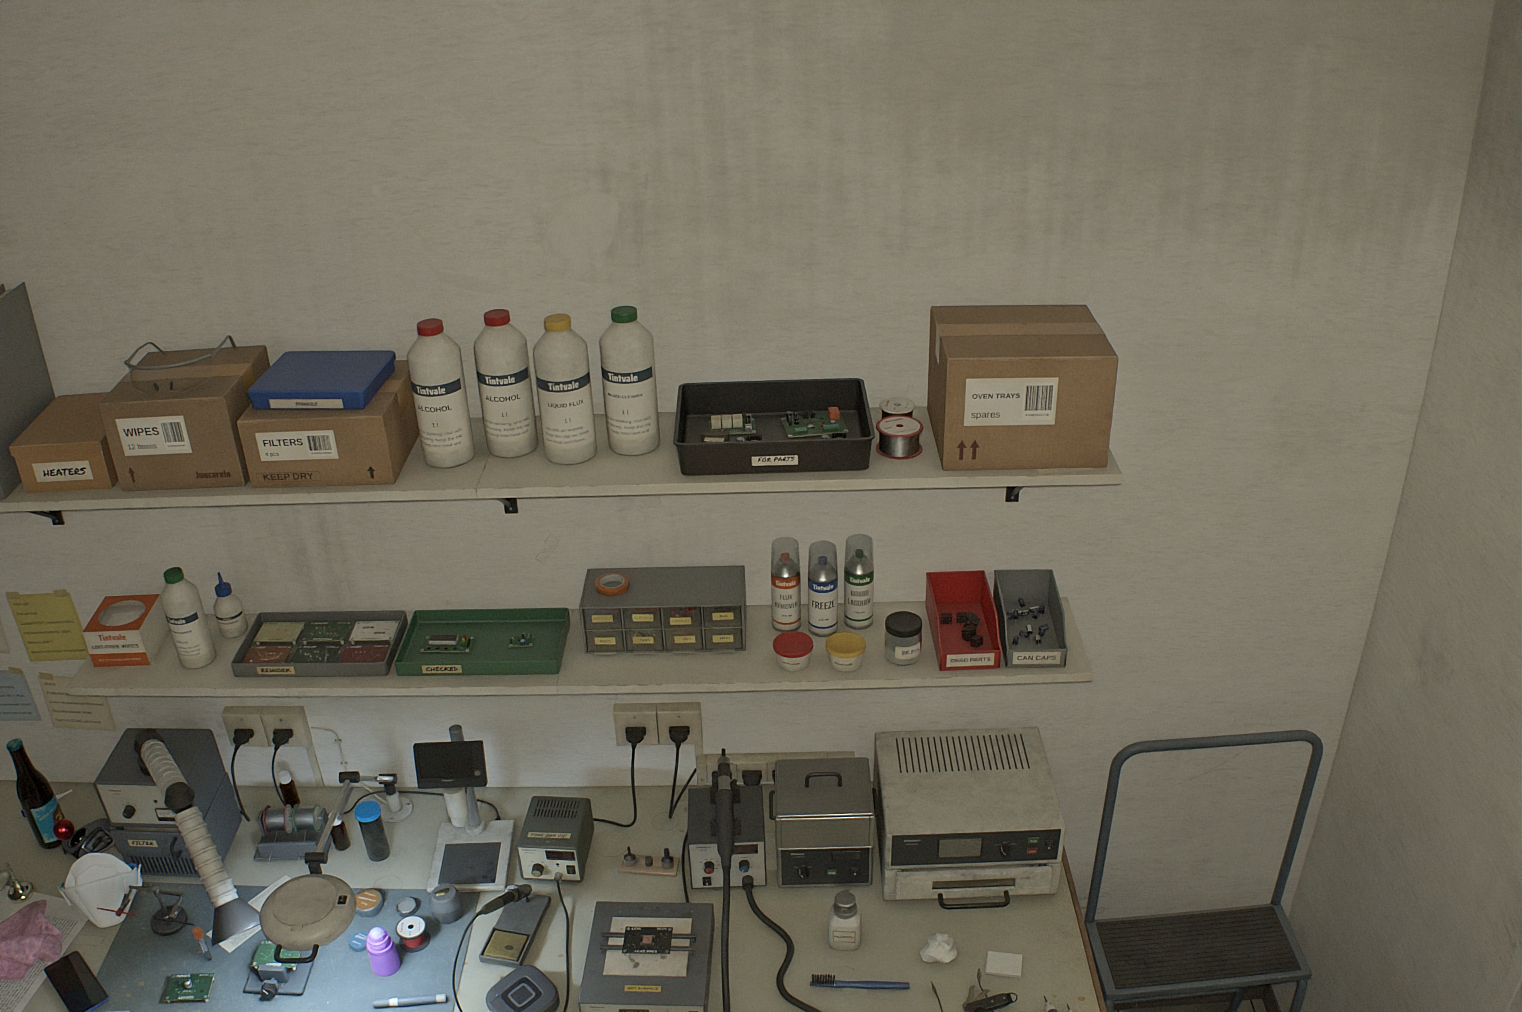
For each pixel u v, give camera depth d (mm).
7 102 1915
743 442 1982
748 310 2133
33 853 2441
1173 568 2397
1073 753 2618
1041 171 2020
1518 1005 1906
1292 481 2307
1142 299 2129
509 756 2602
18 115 1927
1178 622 2459
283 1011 2123
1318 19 1893
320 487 2012
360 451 1985
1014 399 1957
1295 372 2198
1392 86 1944
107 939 2252
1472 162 1996
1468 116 1965
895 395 2214
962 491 2309
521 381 2031
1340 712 2582
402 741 2581
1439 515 2179
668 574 2331
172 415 1953
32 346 2089
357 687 2215
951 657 2218
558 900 2364
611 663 2269
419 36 1897
